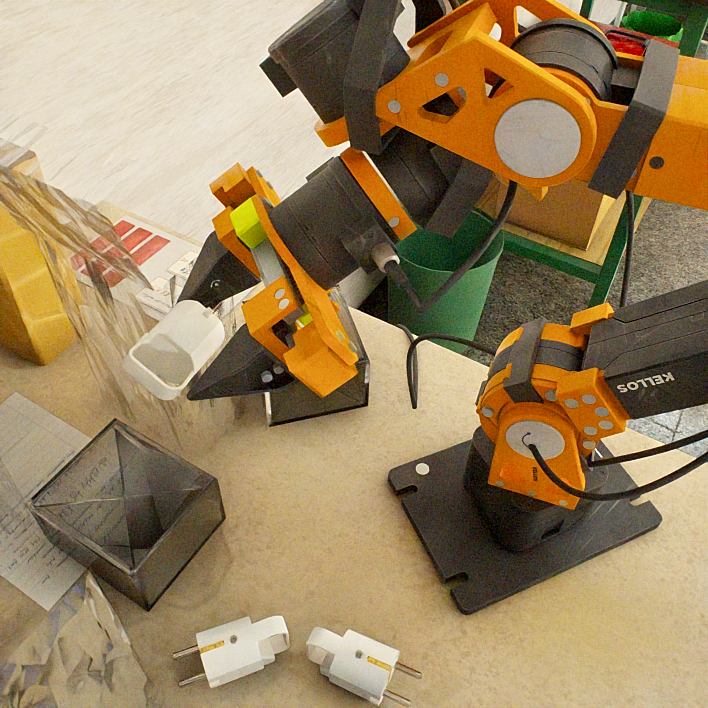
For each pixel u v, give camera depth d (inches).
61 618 19.07
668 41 79.27
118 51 32.16
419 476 22.01
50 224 22.96
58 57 29.47
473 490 21.18
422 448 23.20
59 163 31.87
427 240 71.51
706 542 20.98
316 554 20.57
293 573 20.15
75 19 29.41
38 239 22.80
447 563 20.04
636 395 15.40
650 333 15.48
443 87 11.66
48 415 23.78
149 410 24.06
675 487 22.30
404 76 11.82
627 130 11.28
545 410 16.67
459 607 19.34
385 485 22.21
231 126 41.88
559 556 20.23
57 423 23.56
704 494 22.14
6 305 23.24
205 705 17.65
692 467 14.29
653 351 15.00
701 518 21.54
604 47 12.37
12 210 21.39
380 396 24.66
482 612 19.45
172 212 40.37
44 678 17.97
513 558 20.17
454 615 19.39
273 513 21.46
